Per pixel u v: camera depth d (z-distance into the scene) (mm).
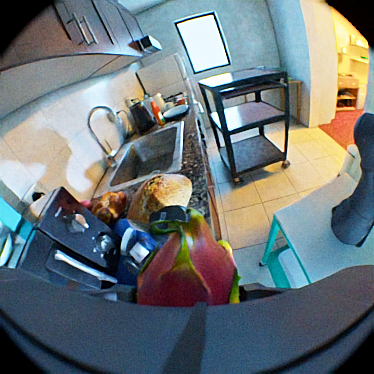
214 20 1405
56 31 200
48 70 276
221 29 1492
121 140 1117
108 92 1003
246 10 1176
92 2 315
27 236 178
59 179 538
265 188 1465
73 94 640
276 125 2168
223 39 1644
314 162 1422
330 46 877
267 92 2211
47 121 479
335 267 294
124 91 1271
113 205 499
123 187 651
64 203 257
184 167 594
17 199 324
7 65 96
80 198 645
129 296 76
